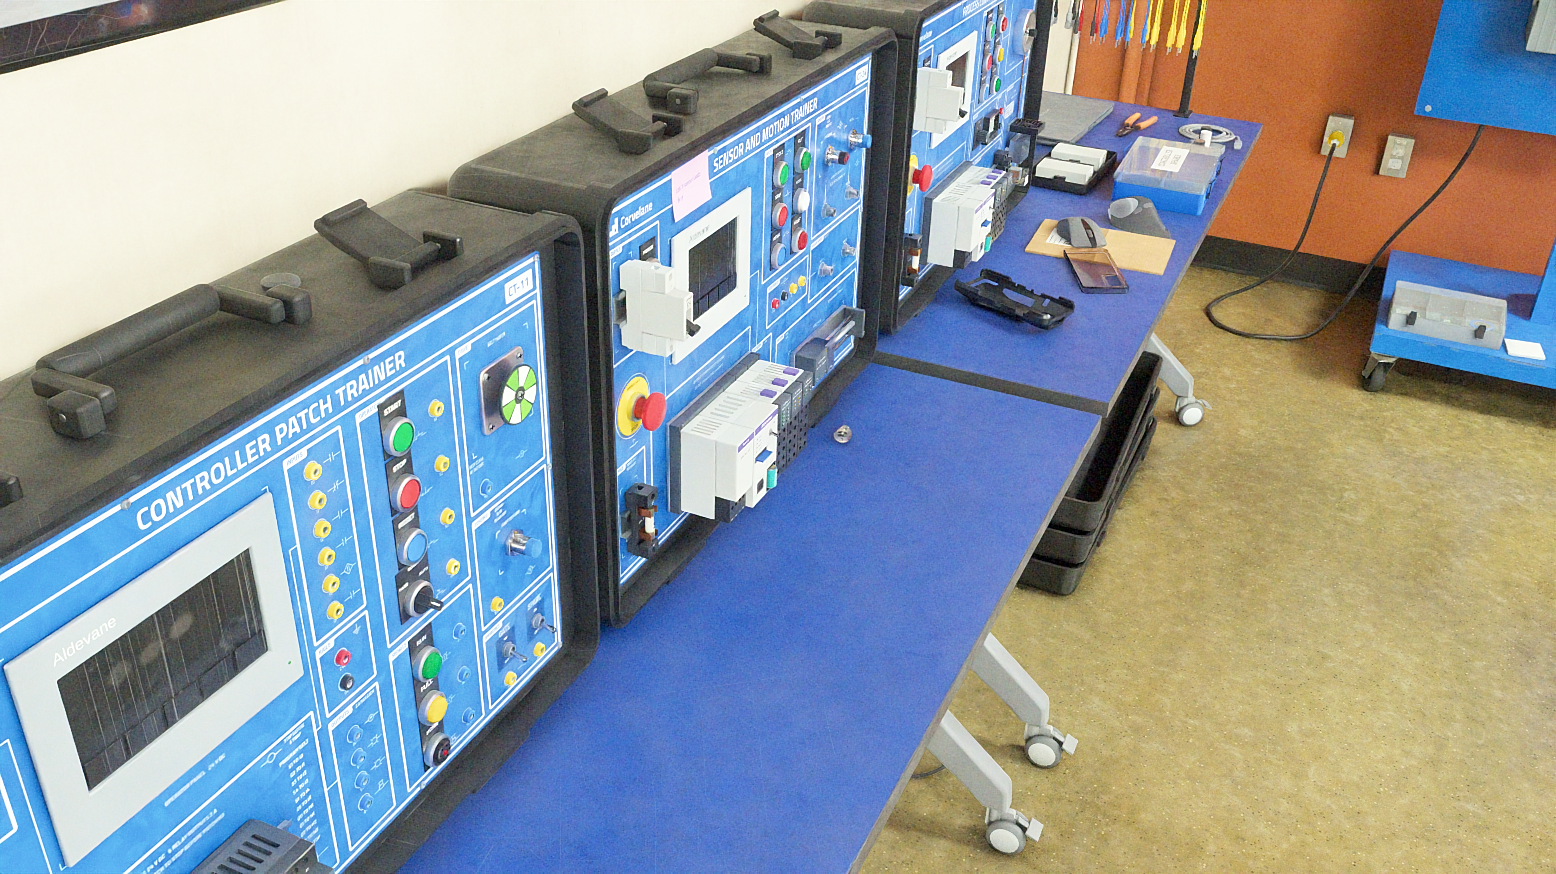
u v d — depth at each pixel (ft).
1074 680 8.481
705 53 5.082
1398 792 7.736
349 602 3.402
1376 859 7.295
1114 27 13.453
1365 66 12.891
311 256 3.517
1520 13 10.895
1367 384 12.011
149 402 2.831
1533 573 9.669
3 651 2.499
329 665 3.388
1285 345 12.757
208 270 4.014
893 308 6.700
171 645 2.867
